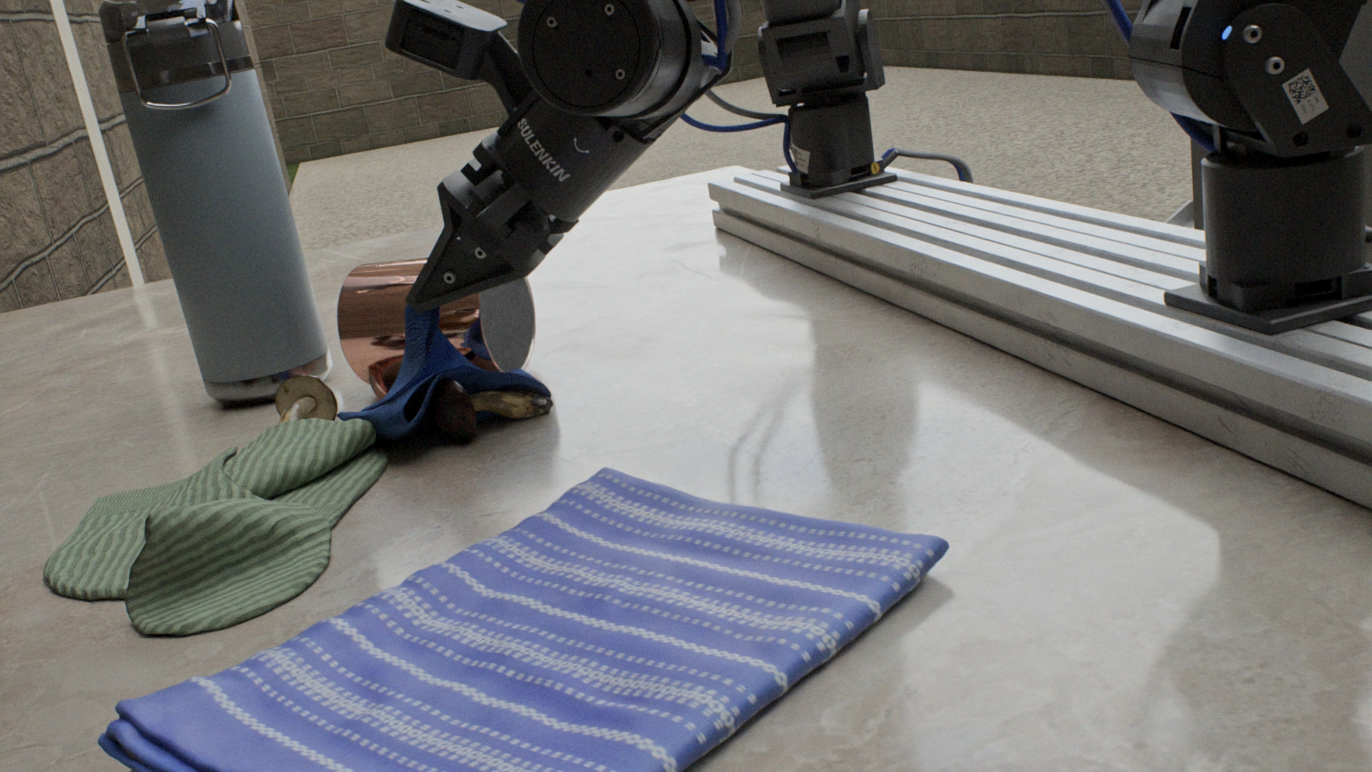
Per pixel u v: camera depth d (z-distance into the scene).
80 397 0.953
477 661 0.446
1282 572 0.436
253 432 0.793
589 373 0.797
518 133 0.645
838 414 0.653
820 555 0.478
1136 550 0.467
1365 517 0.463
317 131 11.939
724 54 0.613
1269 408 0.516
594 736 0.386
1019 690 0.395
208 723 0.418
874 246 0.837
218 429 0.812
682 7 0.588
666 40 0.564
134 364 1.029
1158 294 0.615
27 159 2.635
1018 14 9.190
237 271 0.818
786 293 0.906
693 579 0.477
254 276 0.822
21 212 2.504
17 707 0.494
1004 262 0.730
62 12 3.281
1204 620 0.415
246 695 0.436
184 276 0.824
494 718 0.408
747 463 0.609
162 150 0.795
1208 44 0.510
